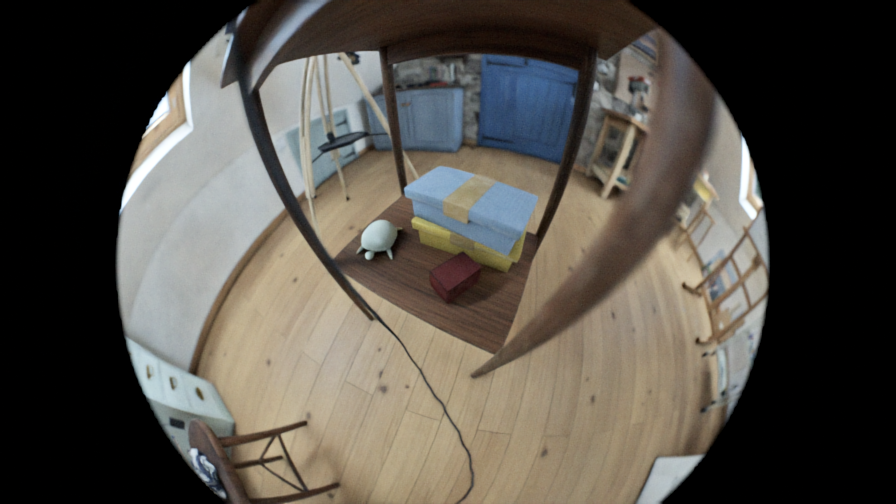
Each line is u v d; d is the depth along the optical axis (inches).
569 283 3.68
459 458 14.70
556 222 40.74
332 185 56.13
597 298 3.00
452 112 52.74
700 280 25.00
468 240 13.21
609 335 23.05
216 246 24.02
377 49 7.71
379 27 3.80
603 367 19.92
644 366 17.47
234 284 30.71
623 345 21.29
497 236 11.35
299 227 11.19
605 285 2.68
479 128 67.05
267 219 40.22
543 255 34.37
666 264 31.50
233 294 28.76
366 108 61.95
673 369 13.85
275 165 2.71
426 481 12.27
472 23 4.02
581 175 61.84
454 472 13.26
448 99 48.73
